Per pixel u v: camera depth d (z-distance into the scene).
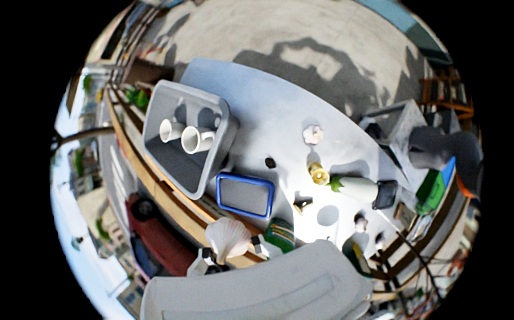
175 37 0.969
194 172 0.392
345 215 0.372
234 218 0.442
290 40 0.838
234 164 0.412
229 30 0.881
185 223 0.436
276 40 0.867
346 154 0.325
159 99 0.298
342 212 0.372
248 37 0.899
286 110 0.332
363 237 0.377
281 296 0.061
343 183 0.304
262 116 0.351
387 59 0.572
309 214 0.401
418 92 0.532
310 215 0.401
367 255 0.393
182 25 0.851
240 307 0.052
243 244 0.126
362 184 0.278
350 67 0.796
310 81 0.961
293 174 0.377
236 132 0.368
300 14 0.640
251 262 0.406
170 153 0.396
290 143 0.355
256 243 0.127
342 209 0.370
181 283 0.064
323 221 0.396
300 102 0.316
